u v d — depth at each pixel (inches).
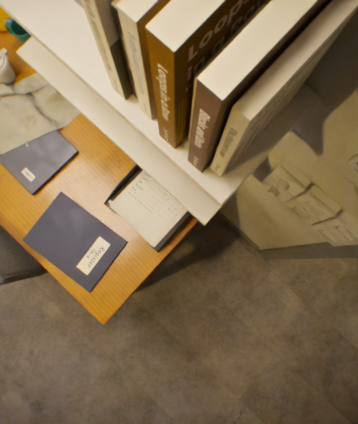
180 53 12.96
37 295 80.05
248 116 13.84
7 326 79.22
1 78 52.59
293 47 14.19
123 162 53.93
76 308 79.76
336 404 77.64
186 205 36.49
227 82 12.75
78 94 37.84
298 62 14.11
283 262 81.20
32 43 38.50
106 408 77.29
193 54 14.03
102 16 15.72
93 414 77.13
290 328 79.48
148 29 12.57
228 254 81.35
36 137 53.30
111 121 37.51
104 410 77.24
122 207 52.26
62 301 79.93
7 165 52.84
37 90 55.16
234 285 80.54
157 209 52.25
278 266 81.08
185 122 20.56
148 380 78.02
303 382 78.14
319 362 78.66
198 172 23.22
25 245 52.38
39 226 52.16
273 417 77.26
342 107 23.28
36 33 24.32
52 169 52.80
